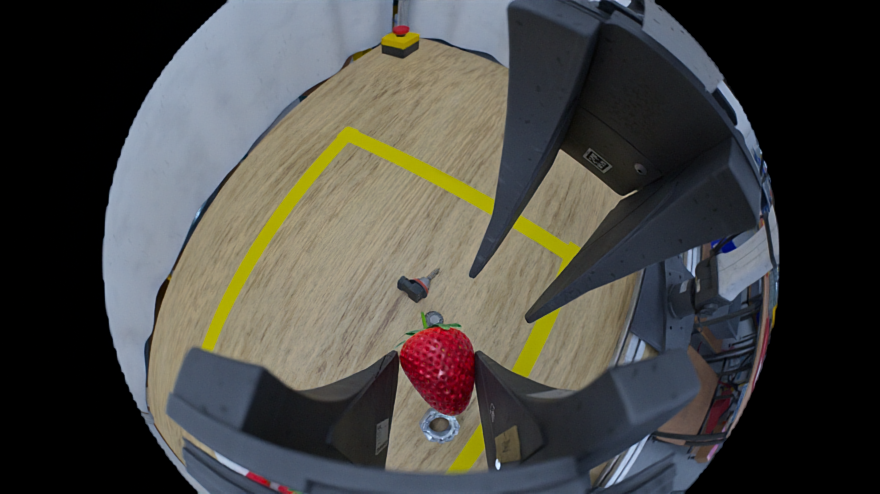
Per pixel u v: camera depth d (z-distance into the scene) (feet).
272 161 1.427
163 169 0.811
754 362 1.023
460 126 1.612
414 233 1.380
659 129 0.184
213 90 0.843
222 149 1.207
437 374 0.400
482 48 1.903
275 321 1.182
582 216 1.519
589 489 0.909
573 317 1.338
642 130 0.211
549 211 1.499
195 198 1.210
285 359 1.137
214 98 0.892
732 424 0.756
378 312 1.255
